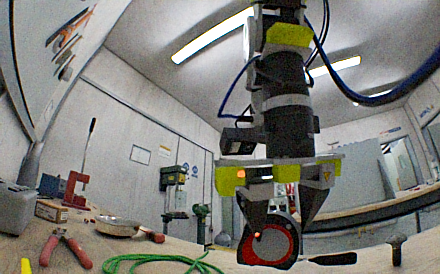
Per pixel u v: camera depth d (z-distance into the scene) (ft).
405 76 5.350
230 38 5.768
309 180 0.496
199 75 7.761
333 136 11.716
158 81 8.030
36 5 0.414
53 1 0.586
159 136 7.757
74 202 1.768
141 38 5.472
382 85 6.688
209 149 11.444
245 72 0.655
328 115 10.617
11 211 0.252
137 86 7.045
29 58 0.755
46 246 0.305
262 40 0.493
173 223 6.997
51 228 0.580
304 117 0.410
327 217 3.134
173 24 5.074
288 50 0.431
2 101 0.578
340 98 8.631
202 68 7.328
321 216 3.239
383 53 4.723
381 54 4.825
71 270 0.299
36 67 1.006
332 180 0.440
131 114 6.487
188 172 9.024
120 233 0.958
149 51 6.166
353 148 3.814
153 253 0.812
